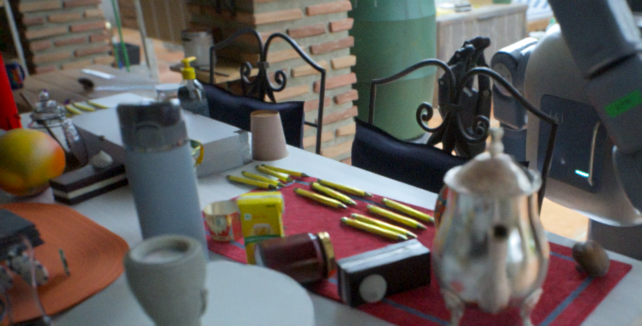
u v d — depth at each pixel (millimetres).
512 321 835
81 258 983
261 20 2246
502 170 733
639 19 1418
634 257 1684
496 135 732
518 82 1551
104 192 1235
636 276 938
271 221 926
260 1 2227
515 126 1651
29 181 1172
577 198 1471
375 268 858
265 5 2259
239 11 2287
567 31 843
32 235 1001
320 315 861
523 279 753
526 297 773
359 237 1051
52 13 3706
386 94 2822
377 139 1369
